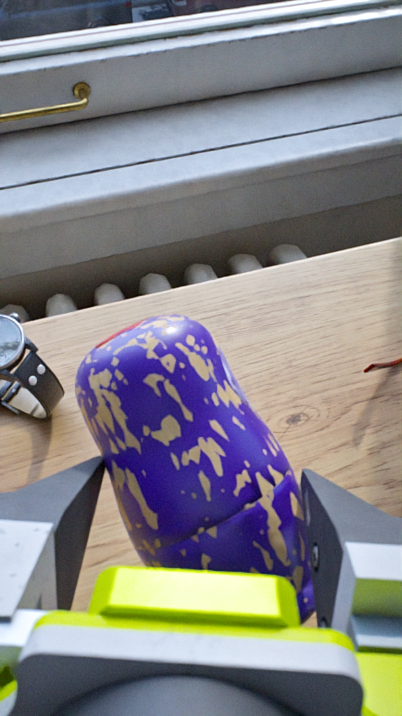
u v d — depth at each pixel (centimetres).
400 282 45.2
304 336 42.1
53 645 8.7
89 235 71.1
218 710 8.1
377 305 43.8
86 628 9.0
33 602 11.8
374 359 41.1
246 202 74.7
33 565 11.7
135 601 9.3
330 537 14.3
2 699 9.7
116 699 8.3
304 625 31.3
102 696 8.5
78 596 31.9
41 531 12.7
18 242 68.6
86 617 9.2
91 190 63.7
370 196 81.1
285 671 8.5
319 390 39.6
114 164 66.2
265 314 43.2
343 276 45.4
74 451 36.7
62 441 37.1
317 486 17.1
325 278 45.3
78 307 84.2
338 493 16.6
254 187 73.0
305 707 8.8
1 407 38.4
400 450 37.1
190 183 65.3
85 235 70.9
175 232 75.2
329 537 14.5
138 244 74.9
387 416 38.5
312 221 84.4
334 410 38.7
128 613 9.3
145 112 71.9
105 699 8.4
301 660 8.7
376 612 12.2
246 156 67.4
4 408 38.4
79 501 15.6
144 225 72.6
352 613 12.2
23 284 77.0
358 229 89.3
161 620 9.3
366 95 74.8
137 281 83.5
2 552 12.0
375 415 38.5
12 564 11.7
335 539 13.8
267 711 8.3
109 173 65.3
